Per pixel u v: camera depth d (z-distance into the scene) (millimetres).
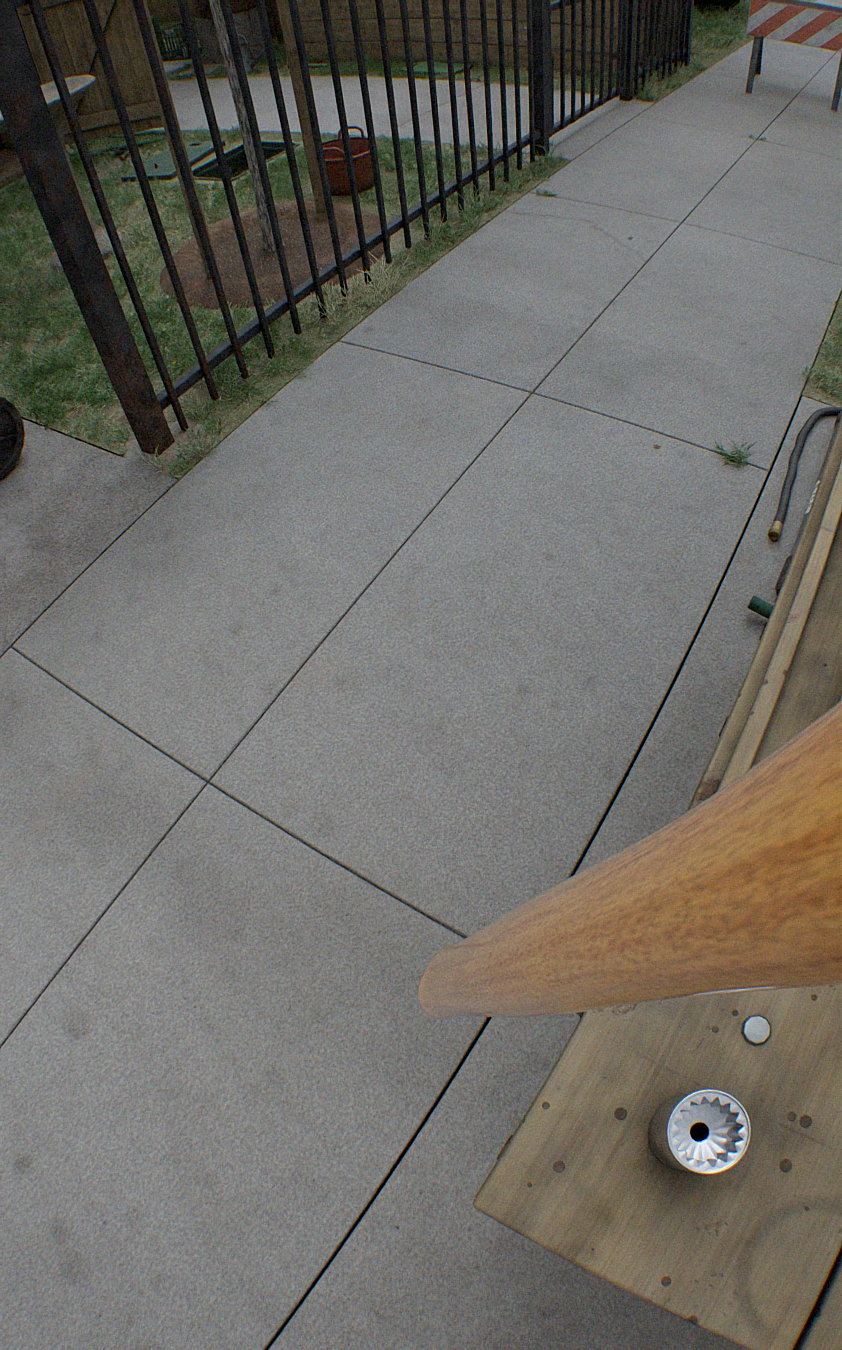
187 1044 1031
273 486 1726
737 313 2010
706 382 1819
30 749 1366
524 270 2233
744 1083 312
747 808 56
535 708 1318
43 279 2575
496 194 2502
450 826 1206
